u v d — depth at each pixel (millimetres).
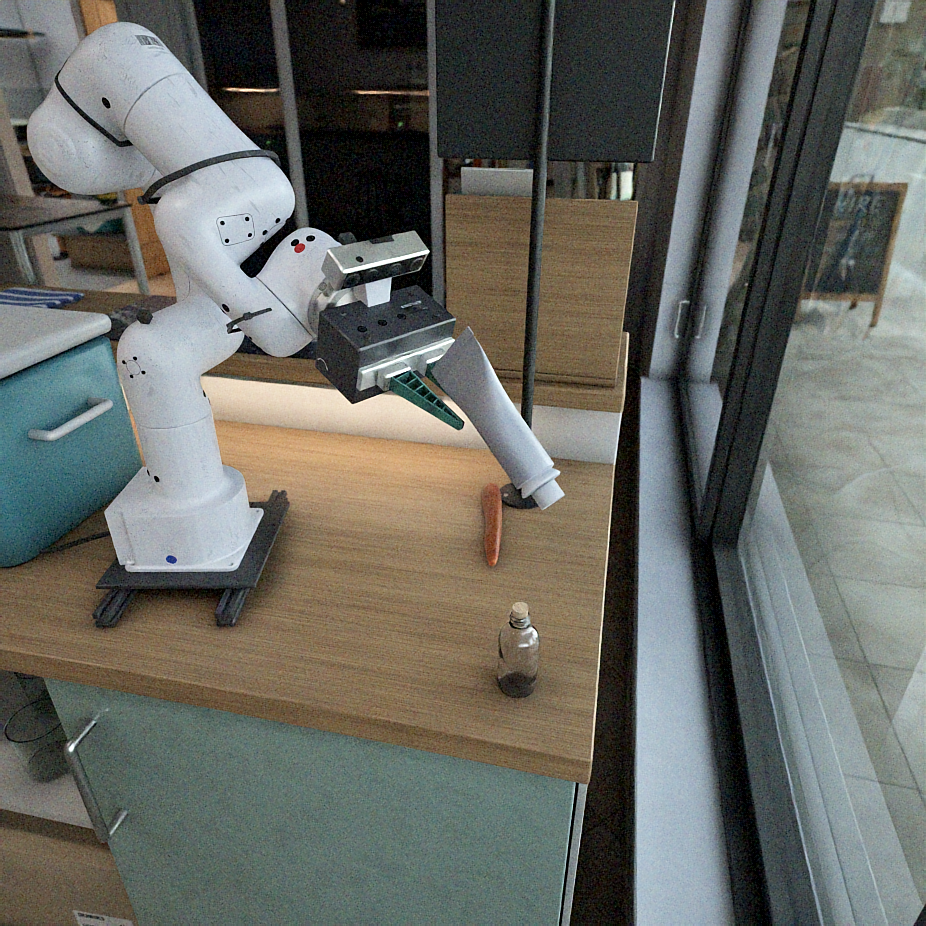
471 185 904
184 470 760
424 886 781
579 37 720
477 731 631
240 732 722
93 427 924
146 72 567
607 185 4863
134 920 1144
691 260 2377
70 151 604
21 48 7891
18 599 791
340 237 558
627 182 4790
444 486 1018
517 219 891
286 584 815
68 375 873
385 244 561
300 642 730
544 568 845
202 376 1182
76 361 883
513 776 657
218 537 793
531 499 974
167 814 832
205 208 583
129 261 5848
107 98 575
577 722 641
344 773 716
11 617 764
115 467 974
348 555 866
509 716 646
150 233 5585
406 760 683
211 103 596
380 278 569
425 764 679
